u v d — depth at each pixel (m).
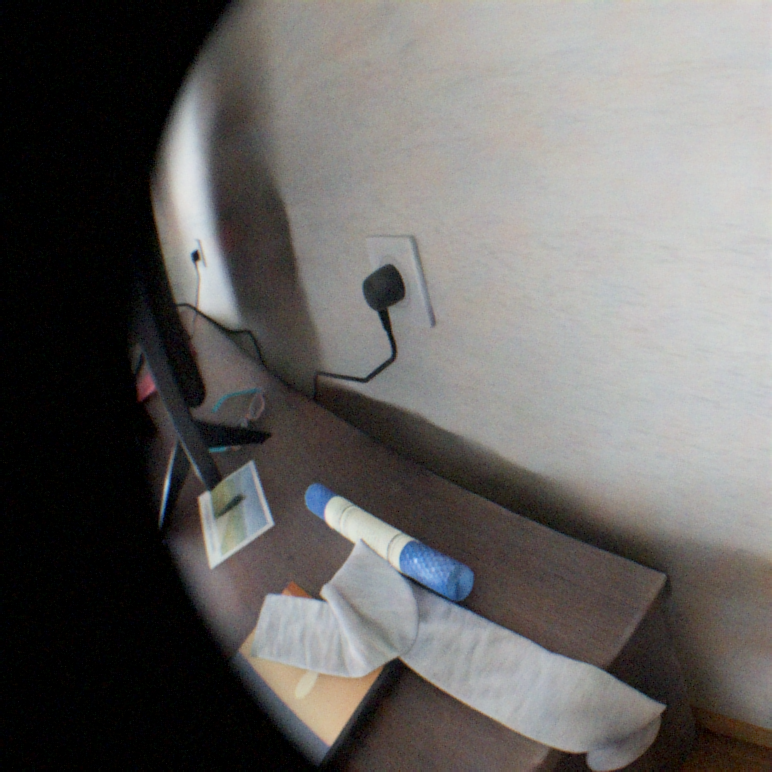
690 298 0.310
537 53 0.275
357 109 0.363
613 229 0.310
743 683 0.518
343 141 0.390
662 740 0.411
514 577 0.336
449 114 0.323
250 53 0.424
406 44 0.310
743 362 0.315
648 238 0.303
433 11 0.288
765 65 0.232
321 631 0.247
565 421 0.410
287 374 0.763
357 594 0.294
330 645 0.239
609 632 0.298
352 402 0.623
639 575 0.340
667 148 0.273
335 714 0.193
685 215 0.287
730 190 0.270
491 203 0.342
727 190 0.271
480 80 0.299
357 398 0.606
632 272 0.318
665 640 0.383
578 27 0.258
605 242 0.317
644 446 0.384
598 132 0.284
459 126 0.324
